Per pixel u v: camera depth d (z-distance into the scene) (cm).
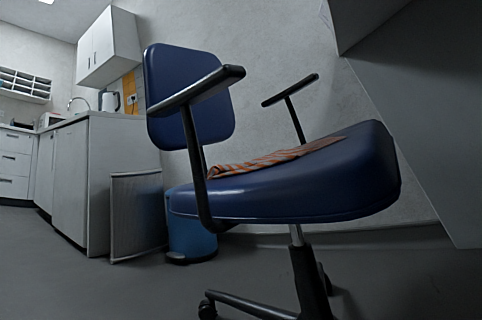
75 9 298.5
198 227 49.1
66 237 76.3
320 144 20.2
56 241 69.3
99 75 195.5
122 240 55.7
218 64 72.5
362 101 30.8
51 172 128.1
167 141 46.4
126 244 54.3
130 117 126.1
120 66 181.2
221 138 51.4
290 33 71.1
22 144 179.8
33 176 160.1
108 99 143.7
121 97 182.4
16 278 31.4
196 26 134.9
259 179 18.9
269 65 76.5
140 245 54.6
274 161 23.6
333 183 8.2
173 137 47.5
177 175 93.1
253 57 86.8
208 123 53.4
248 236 39.4
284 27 75.2
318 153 16.5
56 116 226.6
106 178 89.3
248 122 73.9
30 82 251.2
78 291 28.3
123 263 46.1
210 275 27.4
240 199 17.6
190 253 41.2
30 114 243.9
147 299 22.9
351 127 19.0
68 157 113.6
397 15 25.3
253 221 13.7
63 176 108.0
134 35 195.7
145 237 58.1
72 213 80.0
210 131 51.7
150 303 21.1
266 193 14.8
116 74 193.9
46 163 143.7
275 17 81.7
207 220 17.4
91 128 108.5
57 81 299.2
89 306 21.6
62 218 84.8
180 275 31.7
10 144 173.7
